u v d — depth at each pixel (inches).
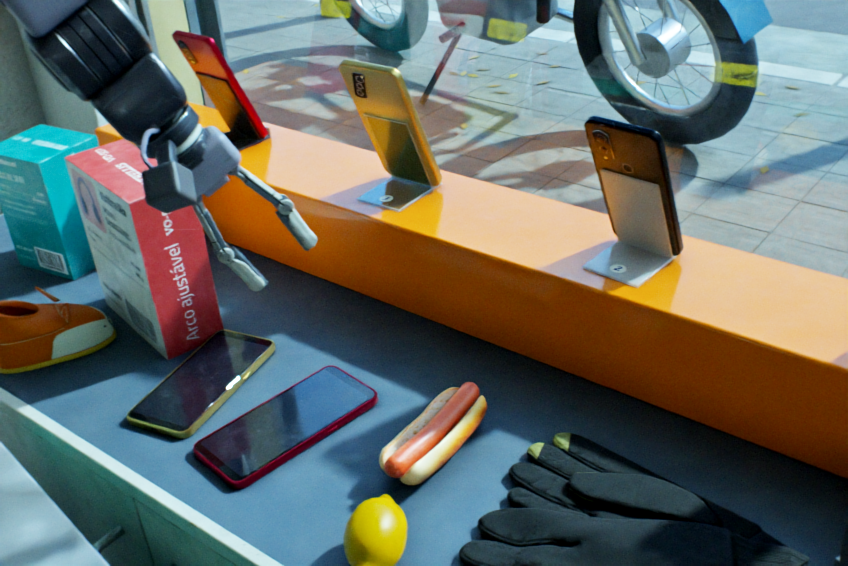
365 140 114.50
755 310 32.51
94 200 38.81
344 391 36.28
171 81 24.23
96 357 39.99
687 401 33.94
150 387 37.94
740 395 32.37
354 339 39.99
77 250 45.46
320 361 38.78
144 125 24.22
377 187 42.70
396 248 40.04
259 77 136.97
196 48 44.60
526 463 32.37
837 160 101.96
